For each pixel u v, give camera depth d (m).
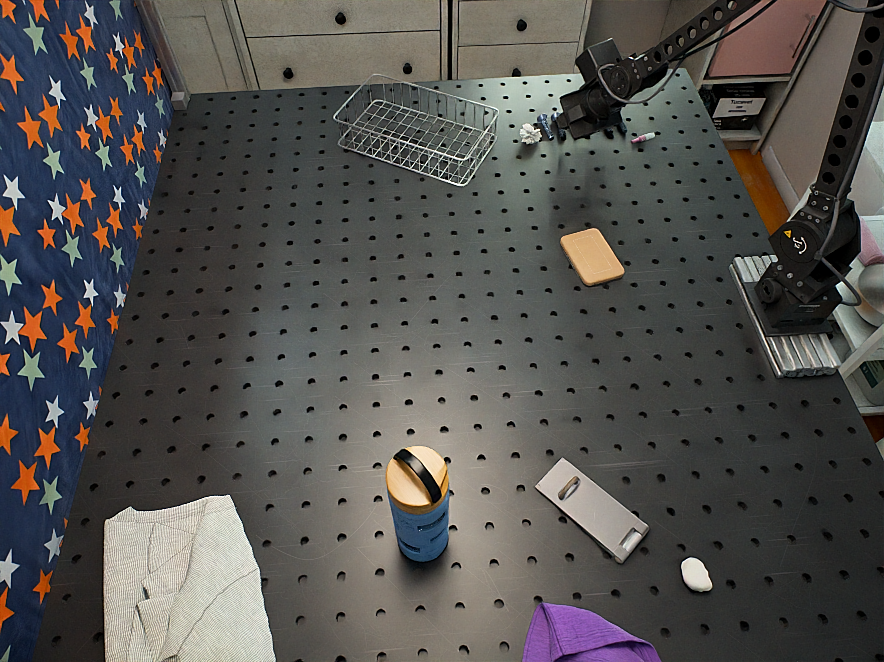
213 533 0.843
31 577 0.792
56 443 0.866
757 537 0.861
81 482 0.912
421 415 0.969
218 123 1.373
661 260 1.143
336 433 0.953
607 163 1.292
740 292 1.094
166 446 0.943
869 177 1.991
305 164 1.296
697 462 0.923
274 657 0.780
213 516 0.858
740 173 2.543
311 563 0.846
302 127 1.363
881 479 0.907
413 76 2.225
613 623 0.801
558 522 0.875
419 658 0.780
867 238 1.643
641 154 1.307
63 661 0.781
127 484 0.914
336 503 0.892
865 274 1.559
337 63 2.167
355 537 0.865
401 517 0.701
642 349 1.035
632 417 0.965
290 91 1.436
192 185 1.263
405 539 0.774
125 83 1.160
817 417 0.963
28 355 0.817
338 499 0.895
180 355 1.034
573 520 0.873
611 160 1.297
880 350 1.496
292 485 0.907
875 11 0.734
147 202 1.223
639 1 2.511
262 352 1.037
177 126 1.368
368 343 1.045
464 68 2.197
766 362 1.019
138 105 1.211
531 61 2.190
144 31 1.264
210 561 0.820
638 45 2.670
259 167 1.292
